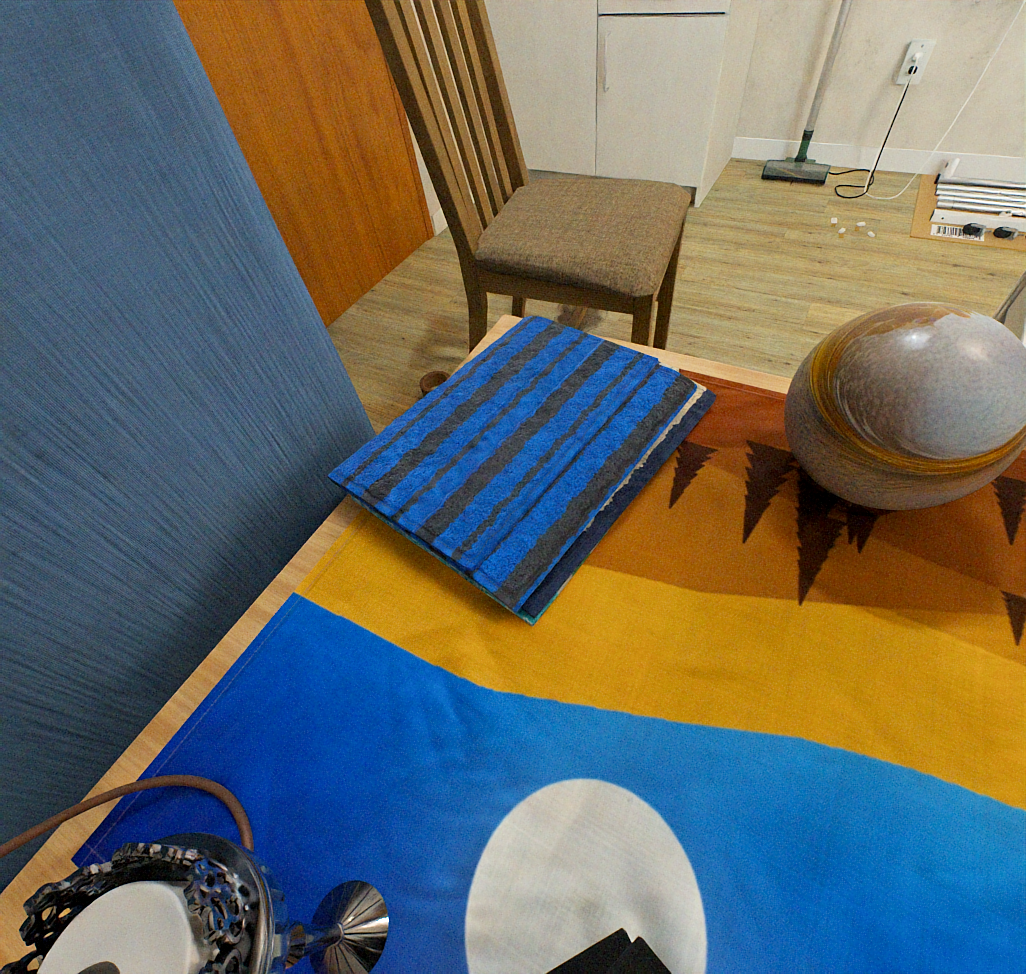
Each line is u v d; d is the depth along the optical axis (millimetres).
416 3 916
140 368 295
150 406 306
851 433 273
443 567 344
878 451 267
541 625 313
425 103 935
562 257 1053
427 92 962
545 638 308
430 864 246
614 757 266
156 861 139
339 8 1499
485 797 261
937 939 213
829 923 219
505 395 405
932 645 283
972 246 1755
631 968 189
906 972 208
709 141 1920
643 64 1824
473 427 388
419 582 339
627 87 1898
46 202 237
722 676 284
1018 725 256
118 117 251
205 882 127
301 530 453
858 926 218
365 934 226
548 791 260
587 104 2002
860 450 273
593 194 1197
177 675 387
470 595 330
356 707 294
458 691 294
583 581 328
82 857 263
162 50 256
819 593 307
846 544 325
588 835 247
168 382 311
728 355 1546
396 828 256
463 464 366
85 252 256
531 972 220
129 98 252
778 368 1491
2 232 227
